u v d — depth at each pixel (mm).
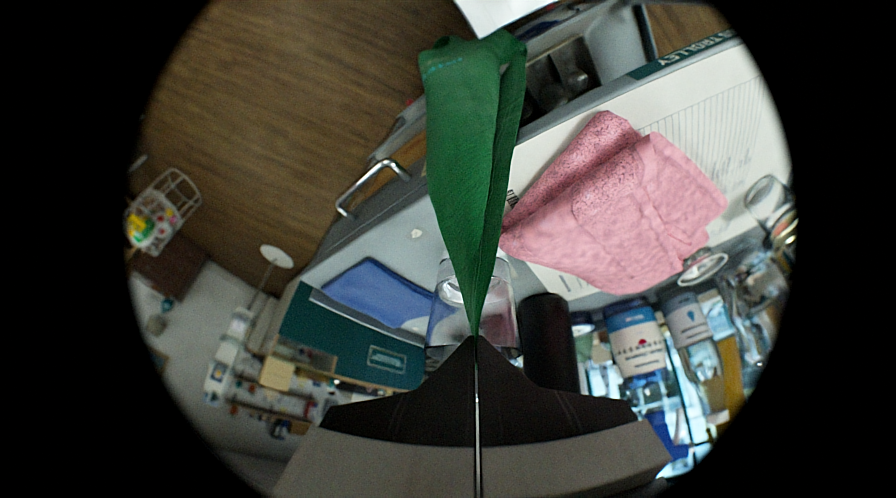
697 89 97
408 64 788
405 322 415
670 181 132
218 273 2275
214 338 1924
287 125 962
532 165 157
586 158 126
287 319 1590
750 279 173
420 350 2678
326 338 1809
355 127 992
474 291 99
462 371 66
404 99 898
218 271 2283
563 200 135
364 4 606
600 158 123
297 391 2520
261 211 1448
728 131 111
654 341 257
